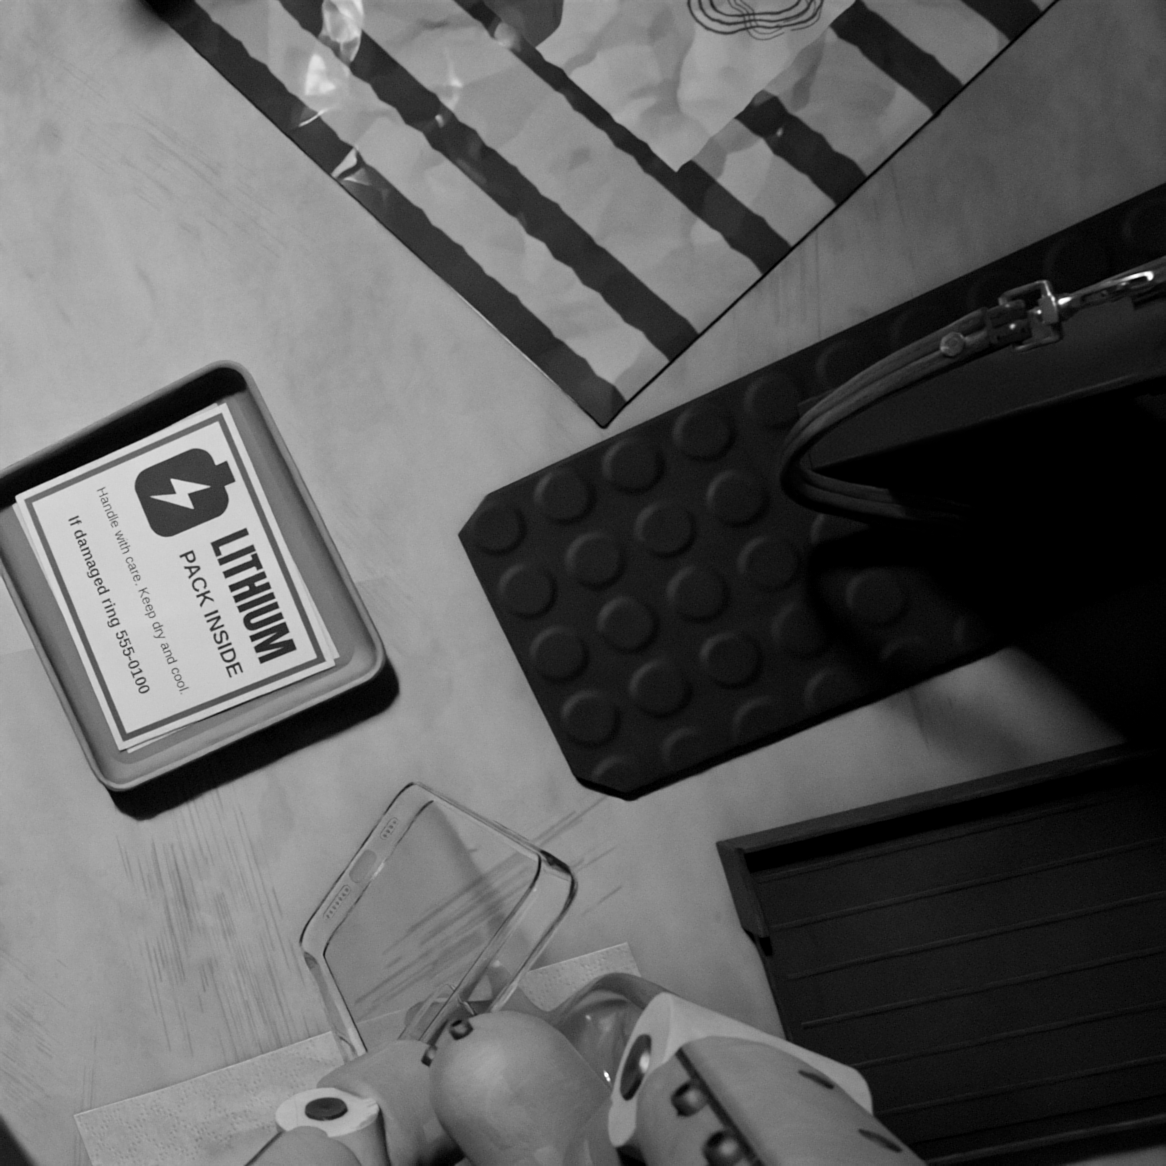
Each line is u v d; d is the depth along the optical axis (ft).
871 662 1.180
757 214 1.207
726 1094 0.237
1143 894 1.140
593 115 1.235
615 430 1.236
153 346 1.321
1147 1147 1.151
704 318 1.215
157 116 1.320
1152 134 1.148
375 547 1.279
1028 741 1.169
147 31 1.322
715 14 1.214
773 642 1.196
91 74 1.333
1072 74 1.160
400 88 1.269
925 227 1.184
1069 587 1.149
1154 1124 1.111
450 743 1.266
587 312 1.237
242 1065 1.300
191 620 1.291
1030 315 0.862
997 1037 1.161
